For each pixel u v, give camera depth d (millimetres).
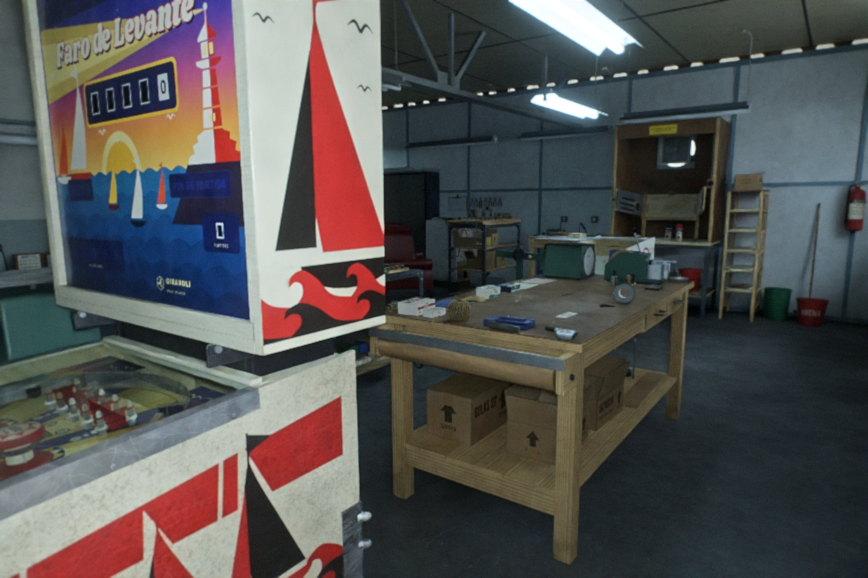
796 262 6299
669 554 2102
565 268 3434
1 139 2690
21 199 2947
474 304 2608
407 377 2436
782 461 2843
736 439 3109
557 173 7839
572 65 6739
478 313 2396
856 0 4603
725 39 5704
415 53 6159
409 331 2384
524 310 2455
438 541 2193
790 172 6223
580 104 5137
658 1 4601
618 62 6609
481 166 8547
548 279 3424
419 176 8777
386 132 9564
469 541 2191
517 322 2096
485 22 5107
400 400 2438
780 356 4752
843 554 2095
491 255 7039
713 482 2636
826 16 5000
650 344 5180
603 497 2510
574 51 6111
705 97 6625
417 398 3795
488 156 8453
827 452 2941
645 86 7005
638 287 3086
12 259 2938
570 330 1995
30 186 2975
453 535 2231
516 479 2140
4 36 2828
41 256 2998
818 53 5913
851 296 6042
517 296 2820
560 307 2519
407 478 2501
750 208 6391
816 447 3001
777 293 6111
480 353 1998
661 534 2228
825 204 6073
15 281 1317
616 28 2952
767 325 5931
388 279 4051
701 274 6901
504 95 8129
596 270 4583
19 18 2872
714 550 2124
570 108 5200
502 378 1979
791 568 2017
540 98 4918
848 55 5795
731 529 2259
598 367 2898
